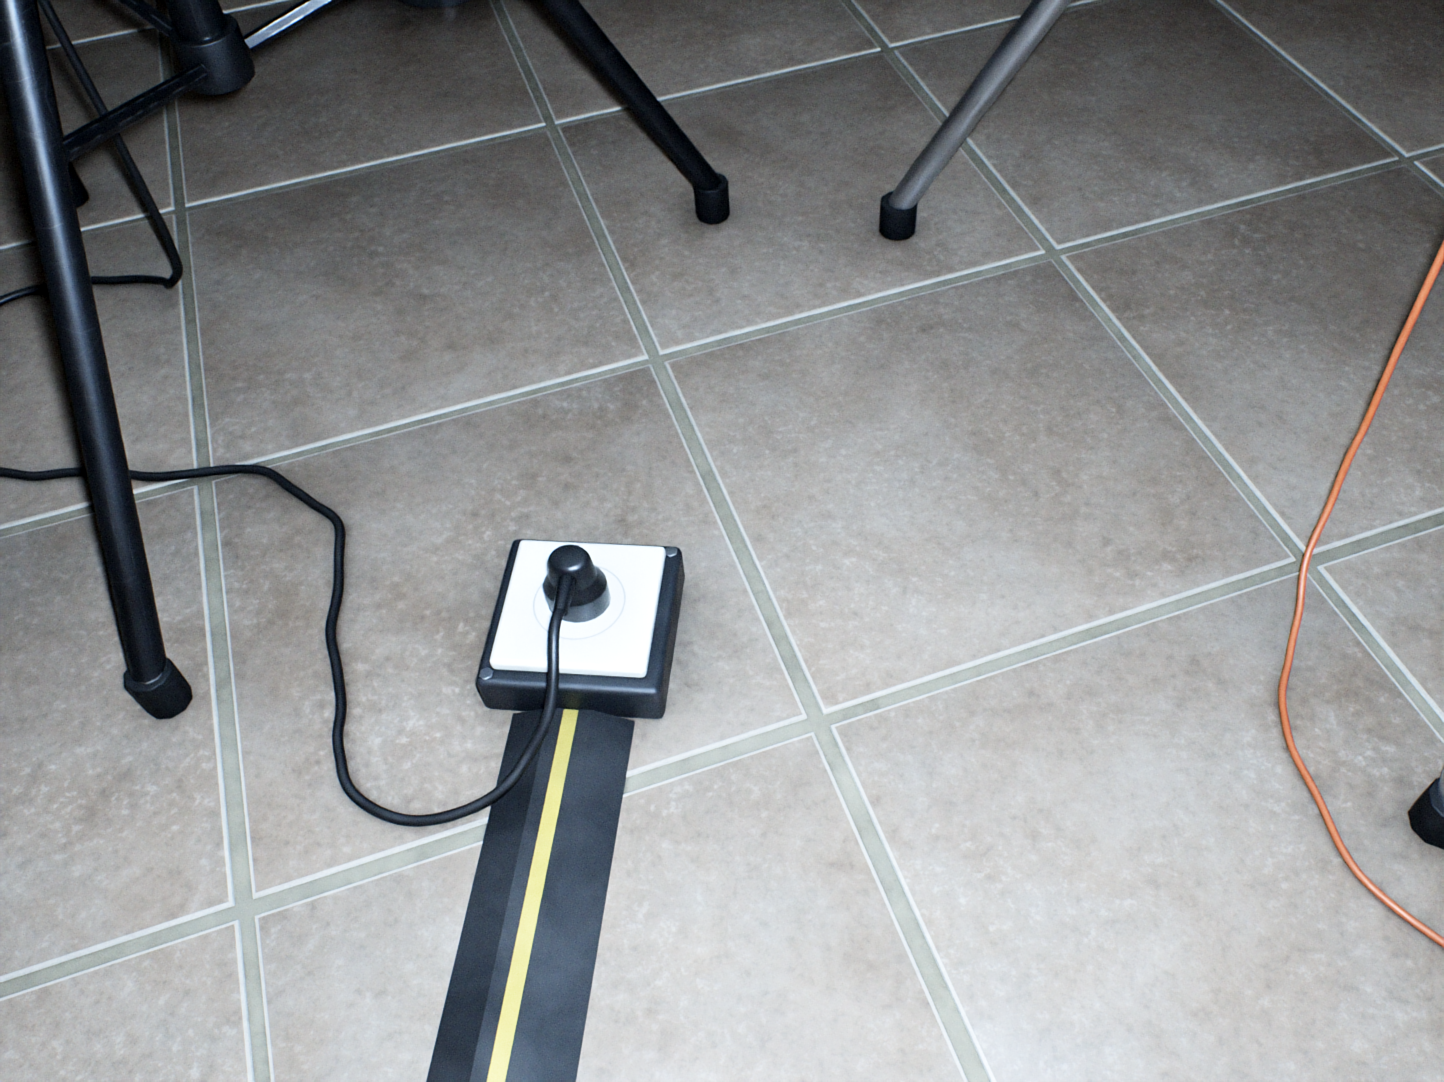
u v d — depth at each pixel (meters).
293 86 1.060
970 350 0.820
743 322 0.847
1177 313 0.835
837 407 0.792
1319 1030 0.541
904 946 0.572
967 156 0.958
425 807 0.626
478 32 1.104
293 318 0.868
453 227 0.926
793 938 0.576
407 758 0.644
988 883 0.589
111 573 0.619
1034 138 0.969
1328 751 0.626
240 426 0.802
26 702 0.675
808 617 0.690
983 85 0.766
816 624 0.687
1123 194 0.920
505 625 0.647
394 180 0.967
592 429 0.788
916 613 0.689
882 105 1.006
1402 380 0.787
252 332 0.860
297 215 0.943
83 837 0.622
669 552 0.683
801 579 0.707
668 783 0.629
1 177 0.991
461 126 1.011
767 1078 0.538
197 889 0.603
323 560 0.729
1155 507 0.730
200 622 0.704
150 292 0.892
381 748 0.648
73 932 0.591
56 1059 0.554
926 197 0.927
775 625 0.690
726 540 0.727
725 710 0.654
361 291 0.883
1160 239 0.885
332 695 0.670
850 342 0.830
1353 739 0.629
